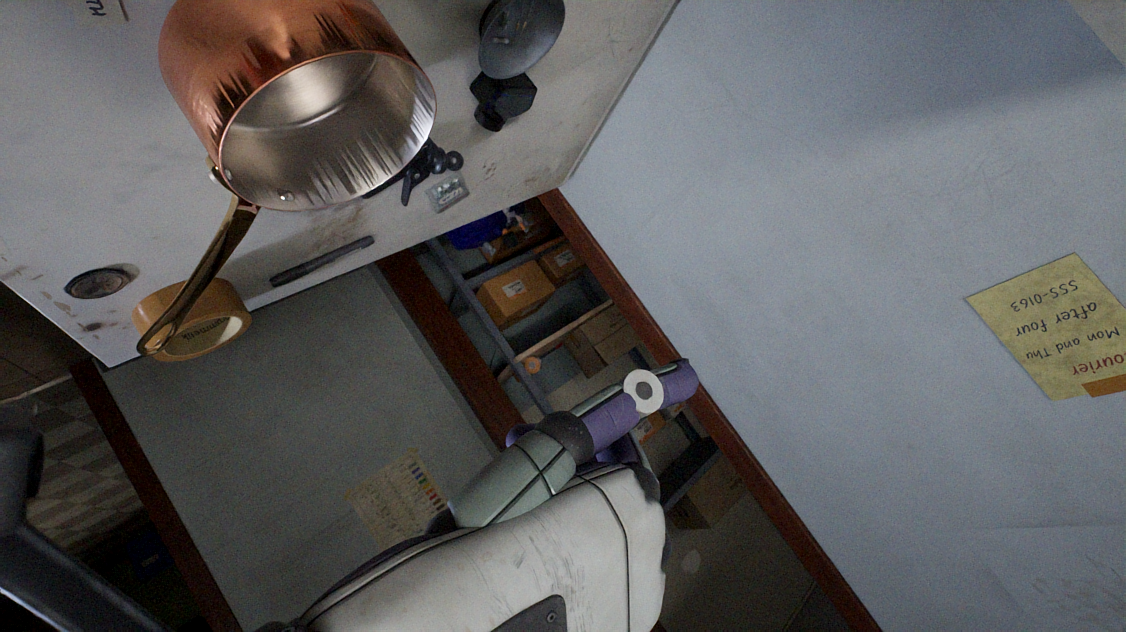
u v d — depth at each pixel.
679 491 2.109
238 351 2.033
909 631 0.897
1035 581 0.690
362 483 2.014
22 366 1.653
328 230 0.646
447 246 2.597
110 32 0.313
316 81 0.434
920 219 0.600
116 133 0.370
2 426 0.080
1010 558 0.702
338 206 0.614
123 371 1.860
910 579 0.845
